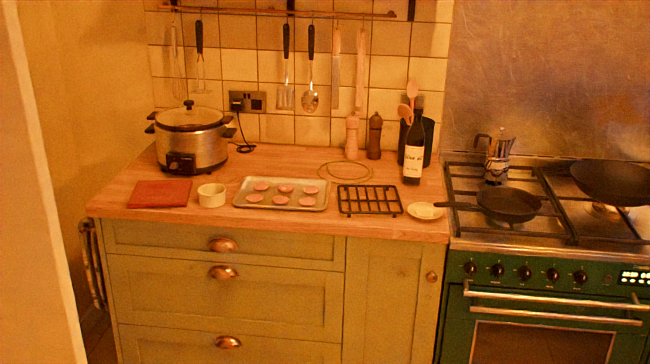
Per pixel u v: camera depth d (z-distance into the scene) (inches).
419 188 78.13
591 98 83.43
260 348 79.48
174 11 83.08
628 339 71.48
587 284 68.71
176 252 74.33
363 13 79.99
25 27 81.28
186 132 77.10
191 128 76.99
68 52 89.57
